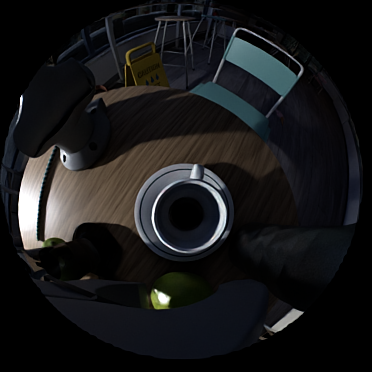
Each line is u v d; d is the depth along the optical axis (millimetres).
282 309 677
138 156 177
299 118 1211
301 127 1175
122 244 153
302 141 1123
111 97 197
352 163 1019
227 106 540
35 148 78
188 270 151
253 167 185
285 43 1855
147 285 142
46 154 167
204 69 1215
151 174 174
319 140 1192
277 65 308
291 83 330
